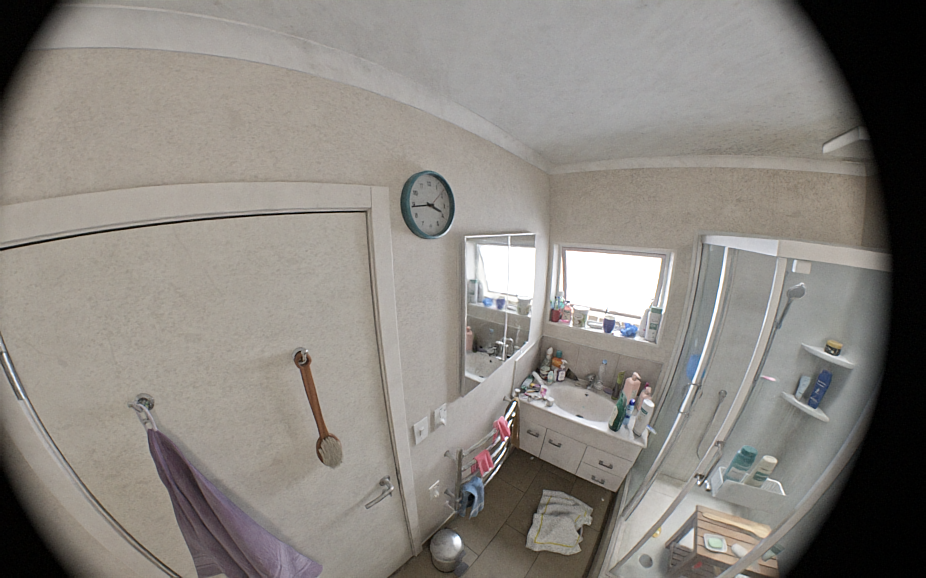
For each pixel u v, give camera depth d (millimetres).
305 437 554
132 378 276
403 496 873
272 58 364
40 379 145
